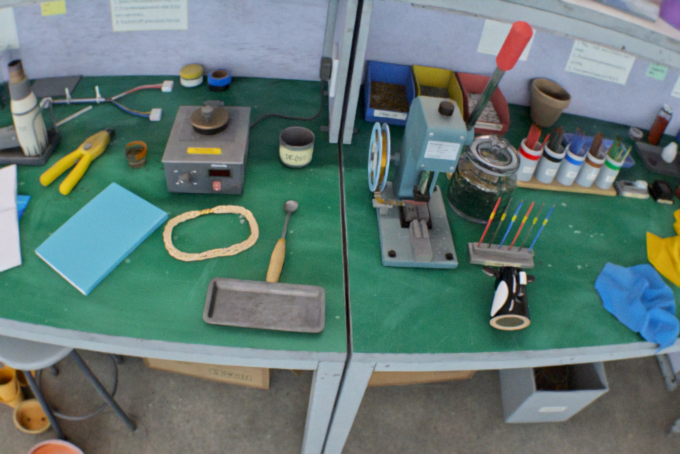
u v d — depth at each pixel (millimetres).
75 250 751
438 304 787
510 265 788
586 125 1270
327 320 742
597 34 853
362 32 863
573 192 1041
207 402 1391
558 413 1394
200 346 685
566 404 1336
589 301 824
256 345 697
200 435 1312
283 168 970
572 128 1242
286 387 1466
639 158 1202
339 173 983
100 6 1015
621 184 1066
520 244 904
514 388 1413
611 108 1285
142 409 1335
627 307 819
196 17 1071
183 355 708
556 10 820
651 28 838
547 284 842
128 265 761
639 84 1219
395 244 846
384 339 730
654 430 1432
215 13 1068
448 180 1007
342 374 802
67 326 662
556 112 1168
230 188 880
